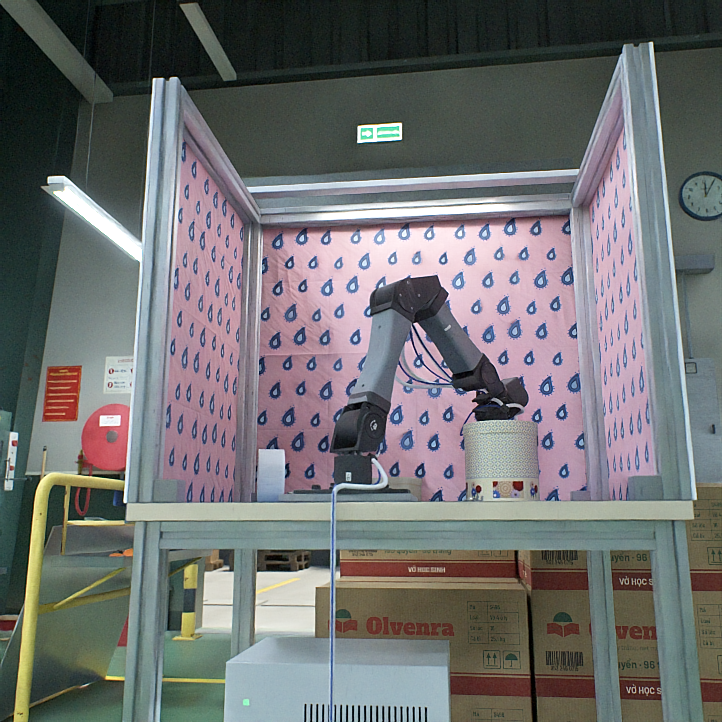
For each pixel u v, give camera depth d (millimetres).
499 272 1760
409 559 2140
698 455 4821
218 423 1581
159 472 1160
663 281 1106
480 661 1712
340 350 1765
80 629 3328
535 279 1746
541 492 1640
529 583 1780
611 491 1563
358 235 1823
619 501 1046
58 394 5760
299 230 1845
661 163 1146
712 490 1726
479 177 1680
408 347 1747
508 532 1073
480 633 1726
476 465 1317
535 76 5799
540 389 1689
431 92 5891
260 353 1787
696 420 4870
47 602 2963
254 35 6383
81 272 5967
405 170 5384
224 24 6448
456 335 1403
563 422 1667
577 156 5608
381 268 1798
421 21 6190
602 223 1583
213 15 6448
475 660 1714
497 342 1724
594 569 1543
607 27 5948
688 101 5583
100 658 3570
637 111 1169
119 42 6557
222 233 1645
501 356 1716
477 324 1739
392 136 5809
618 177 1426
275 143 5982
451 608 1746
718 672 1641
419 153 5791
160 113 1271
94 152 6195
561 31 5962
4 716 2885
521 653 1703
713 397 4887
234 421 1699
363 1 6308
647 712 1644
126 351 5764
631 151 1168
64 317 5901
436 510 1073
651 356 1085
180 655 4288
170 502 1125
